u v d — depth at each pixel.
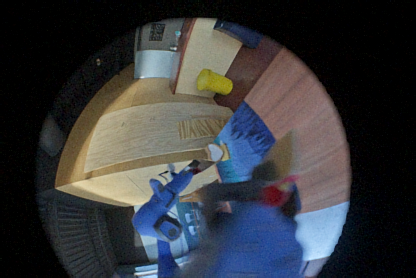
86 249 1.069
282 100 0.201
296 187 0.238
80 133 0.729
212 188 0.067
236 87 1.248
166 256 0.319
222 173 0.703
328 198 0.105
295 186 0.243
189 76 1.296
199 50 0.758
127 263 2.249
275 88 0.200
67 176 0.527
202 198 0.066
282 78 0.146
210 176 2.077
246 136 0.439
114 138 0.847
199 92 1.732
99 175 0.712
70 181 0.535
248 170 0.476
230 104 1.553
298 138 0.201
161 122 1.060
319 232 0.155
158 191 0.290
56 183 0.414
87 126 0.799
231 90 1.382
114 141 0.836
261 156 0.384
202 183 2.642
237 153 0.529
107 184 0.932
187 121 1.115
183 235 3.378
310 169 0.177
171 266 0.272
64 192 0.580
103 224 2.417
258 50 0.432
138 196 2.013
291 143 0.069
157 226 0.262
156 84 1.644
